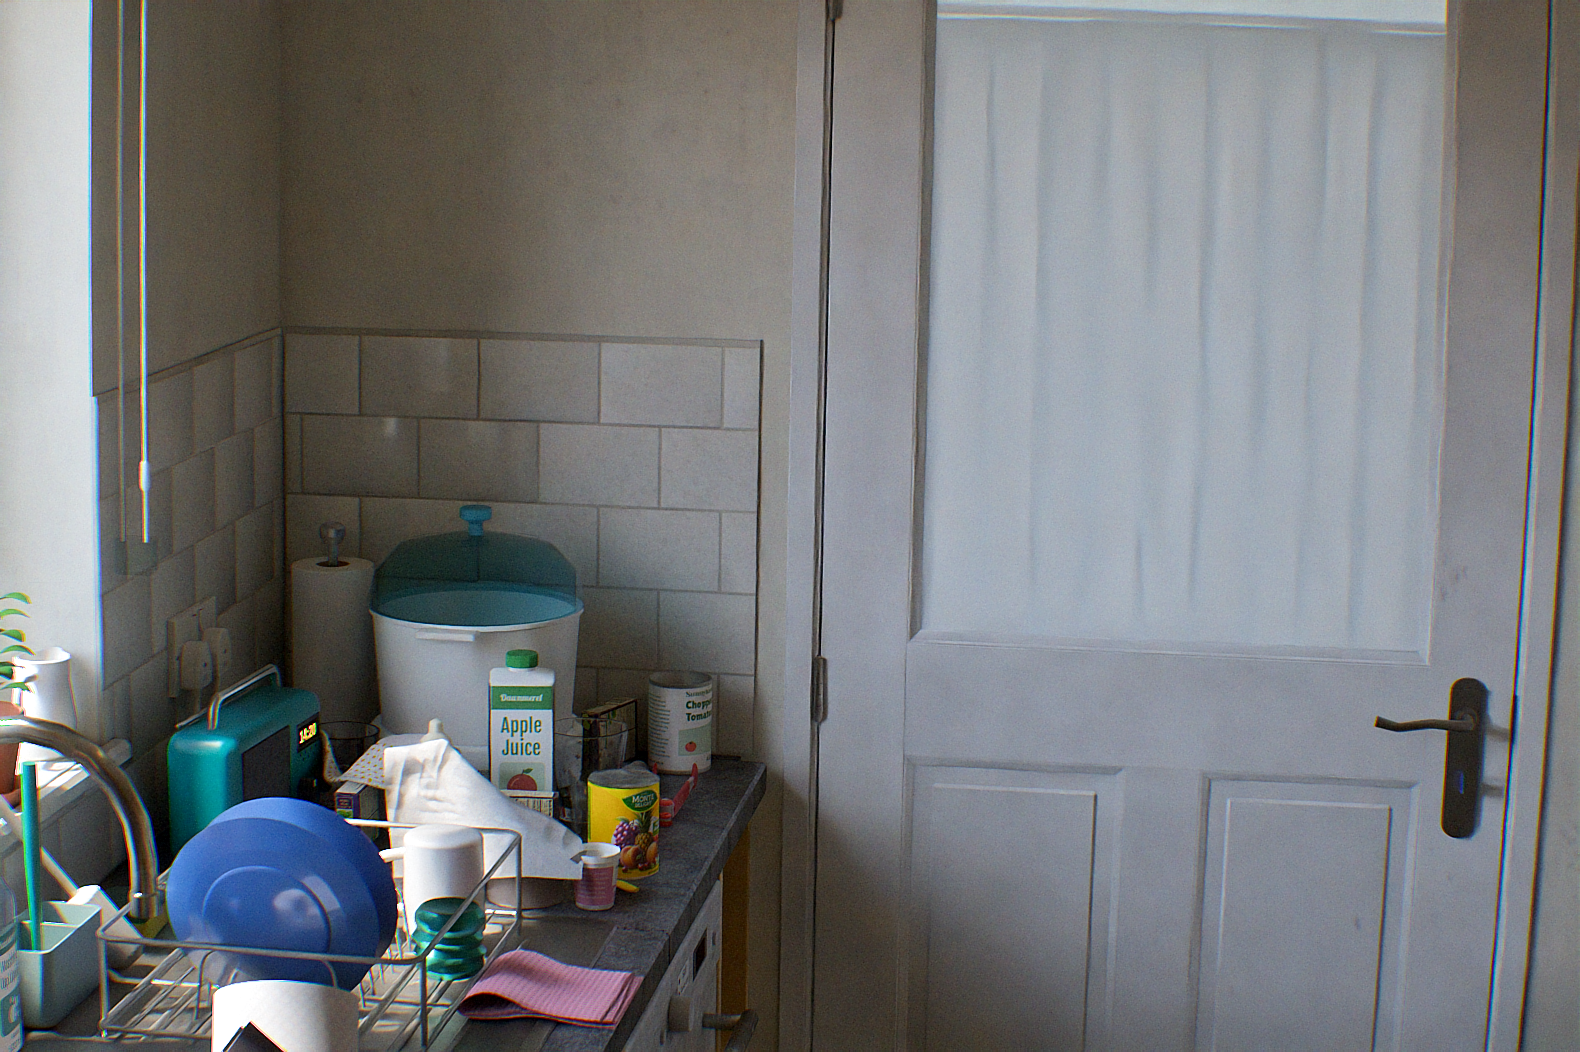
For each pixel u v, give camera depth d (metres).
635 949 2.951
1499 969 3.632
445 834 2.927
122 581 3.144
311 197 3.648
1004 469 3.618
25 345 3.038
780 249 3.588
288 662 3.754
